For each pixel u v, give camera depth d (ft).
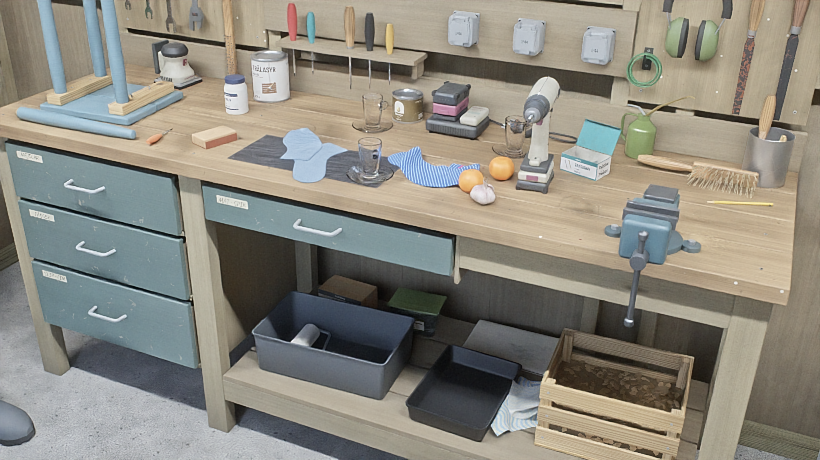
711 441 5.923
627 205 5.313
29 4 9.724
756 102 6.653
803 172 6.995
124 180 7.133
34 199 7.716
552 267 5.861
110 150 6.999
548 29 7.056
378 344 8.182
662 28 6.708
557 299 8.496
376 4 7.603
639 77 6.946
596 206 6.125
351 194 6.240
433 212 5.994
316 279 9.206
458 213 5.986
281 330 8.206
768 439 7.937
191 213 7.058
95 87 8.031
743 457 7.926
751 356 5.524
